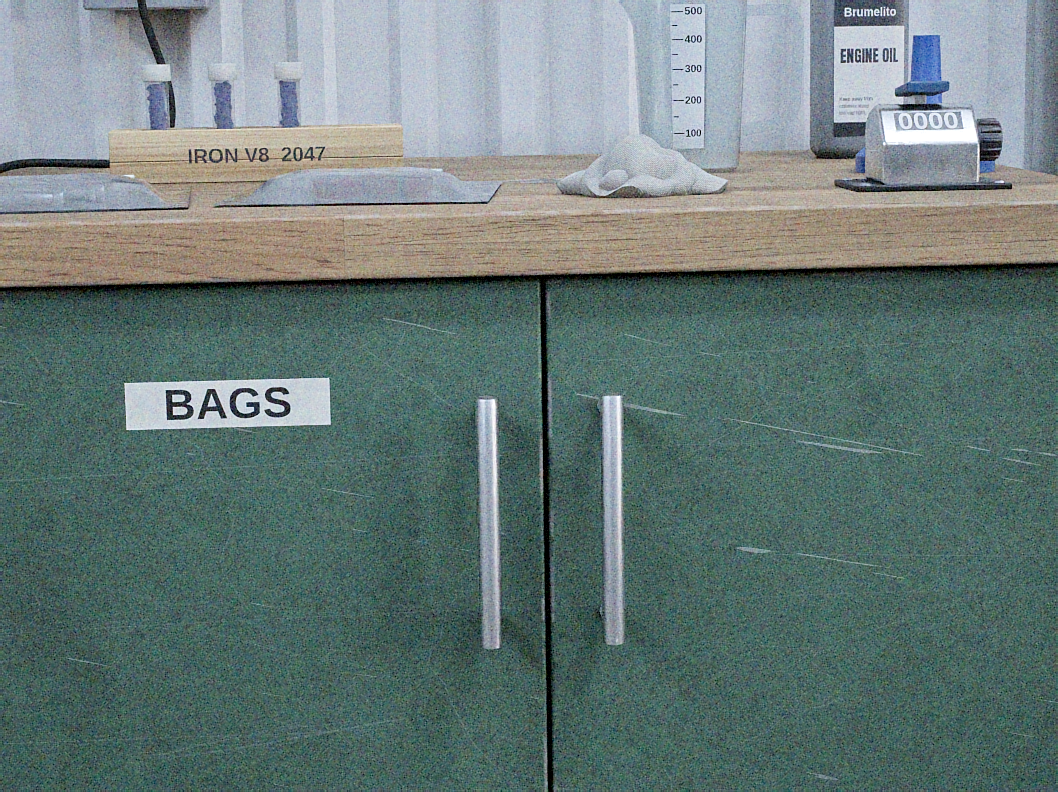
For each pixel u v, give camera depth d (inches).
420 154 75.69
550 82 75.89
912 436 52.66
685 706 53.31
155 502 51.63
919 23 76.20
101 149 74.91
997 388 52.63
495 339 51.59
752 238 51.17
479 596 51.13
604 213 50.85
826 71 69.57
